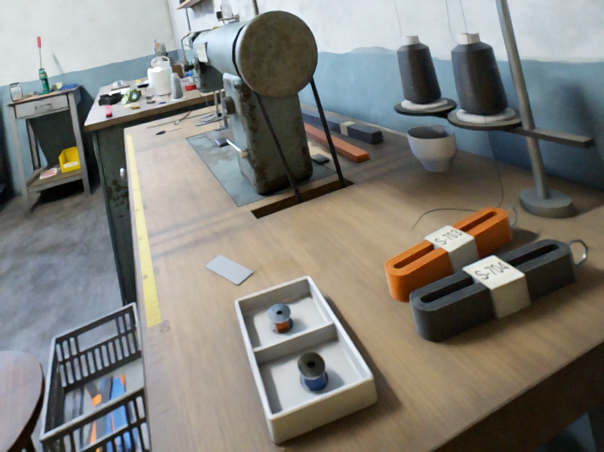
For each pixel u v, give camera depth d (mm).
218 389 301
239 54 551
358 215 507
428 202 505
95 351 1356
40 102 2838
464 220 413
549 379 263
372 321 336
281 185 623
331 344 318
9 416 605
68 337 1219
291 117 637
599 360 277
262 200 603
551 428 259
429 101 589
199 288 424
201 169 792
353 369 292
